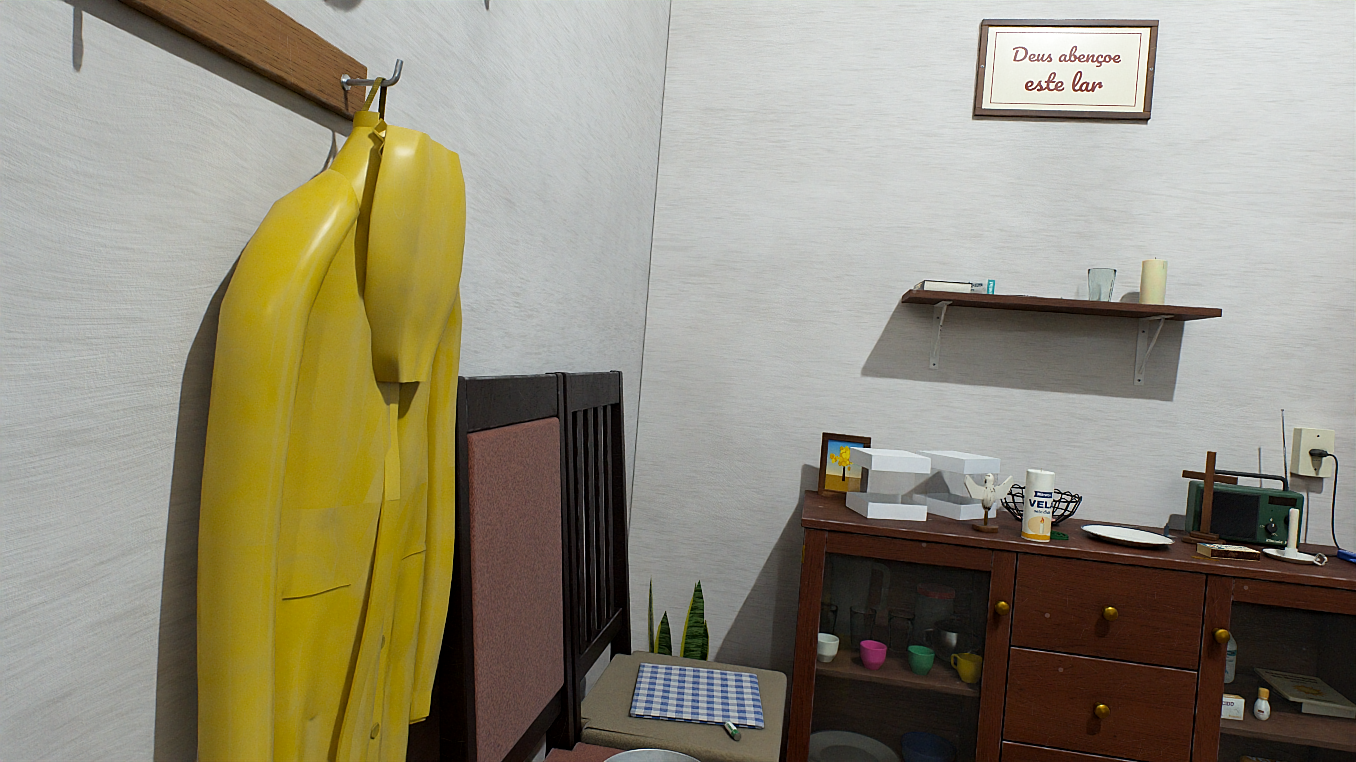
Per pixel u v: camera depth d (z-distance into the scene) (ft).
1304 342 6.869
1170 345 7.052
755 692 5.551
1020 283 7.271
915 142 7.434
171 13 2.018
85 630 1.979
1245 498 6.502
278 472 2.198
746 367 7.703
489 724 3.601
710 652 7.758
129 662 2.118
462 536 3.381
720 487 7.744
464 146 3.776
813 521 6.132
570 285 5.504
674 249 7.828
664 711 5.128
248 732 2.179
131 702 2.135
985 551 5.933
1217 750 5.658
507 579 3.835
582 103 5.443
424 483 2.999
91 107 1.882
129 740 2.138
